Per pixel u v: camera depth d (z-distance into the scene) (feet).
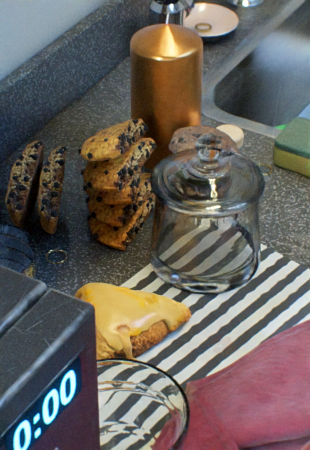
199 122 4.019
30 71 4.065
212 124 4.274
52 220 3.627
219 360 3.323
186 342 3.379
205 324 3.439
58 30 4.247
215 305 3.502
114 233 3.703
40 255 3.691
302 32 5.123
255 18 4.908
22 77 4.033
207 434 3.019
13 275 2.236
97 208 3.702
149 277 3.600
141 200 3.749
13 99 4.026
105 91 4.450
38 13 4.098
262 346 3.317
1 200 3.915
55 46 4.185
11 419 2.031
